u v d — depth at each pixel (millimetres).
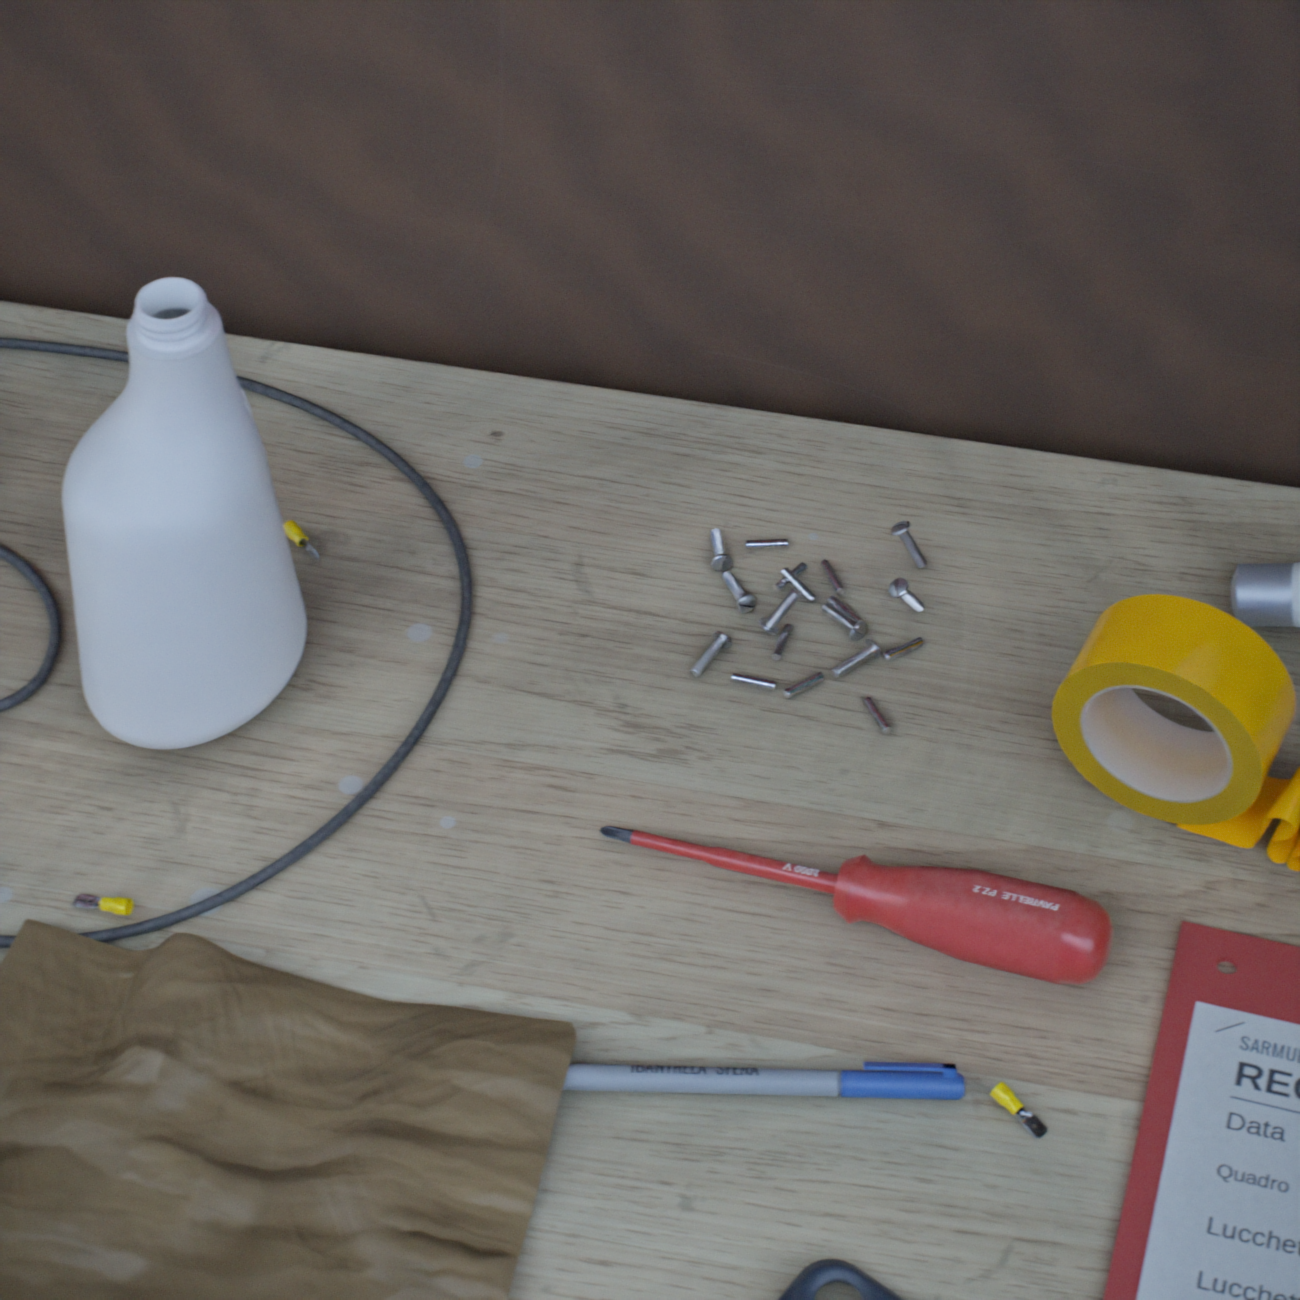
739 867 1183
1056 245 1319
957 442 1359
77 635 1218
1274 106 1244
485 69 1317
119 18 1340
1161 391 1366
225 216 1411
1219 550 1313
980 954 1143
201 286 1447
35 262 1459
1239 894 1186
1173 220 1296
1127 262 1318
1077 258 1322
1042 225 1313
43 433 1366
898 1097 1118
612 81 1307
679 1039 1140
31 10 1347
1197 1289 1063
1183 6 1219
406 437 1363
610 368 1428
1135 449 1395
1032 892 1143
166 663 1192
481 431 1366
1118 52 1241
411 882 1191
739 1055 1135
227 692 1215
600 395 1381
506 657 1272
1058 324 1351
